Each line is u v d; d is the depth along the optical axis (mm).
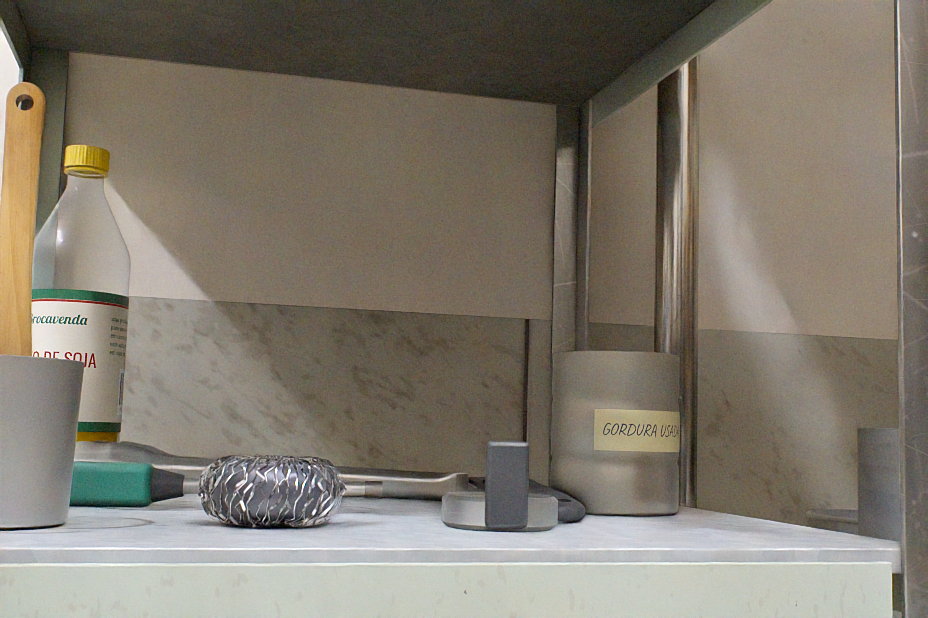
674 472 700
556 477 707
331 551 452
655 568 484
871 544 538
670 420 697
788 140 1136
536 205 1057
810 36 1154
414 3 818
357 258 1007
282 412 968
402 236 1020
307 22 862
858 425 1116
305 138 1005
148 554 434
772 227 1121
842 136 1153
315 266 996
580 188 1050
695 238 939
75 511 596
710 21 799
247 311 968
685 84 947
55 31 899
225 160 984
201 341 956
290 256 991
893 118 1171
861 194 1152
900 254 532
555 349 1033
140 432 935
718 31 786
